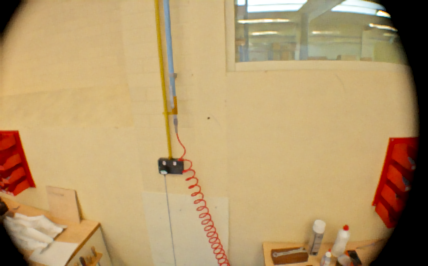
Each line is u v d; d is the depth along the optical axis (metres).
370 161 0.912
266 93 0.918
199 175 1.109
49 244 1.130
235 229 1.174
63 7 1.266
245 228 1.160
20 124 1.295
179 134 1.059
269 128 0.963
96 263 1.223
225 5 0.866
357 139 0.896
